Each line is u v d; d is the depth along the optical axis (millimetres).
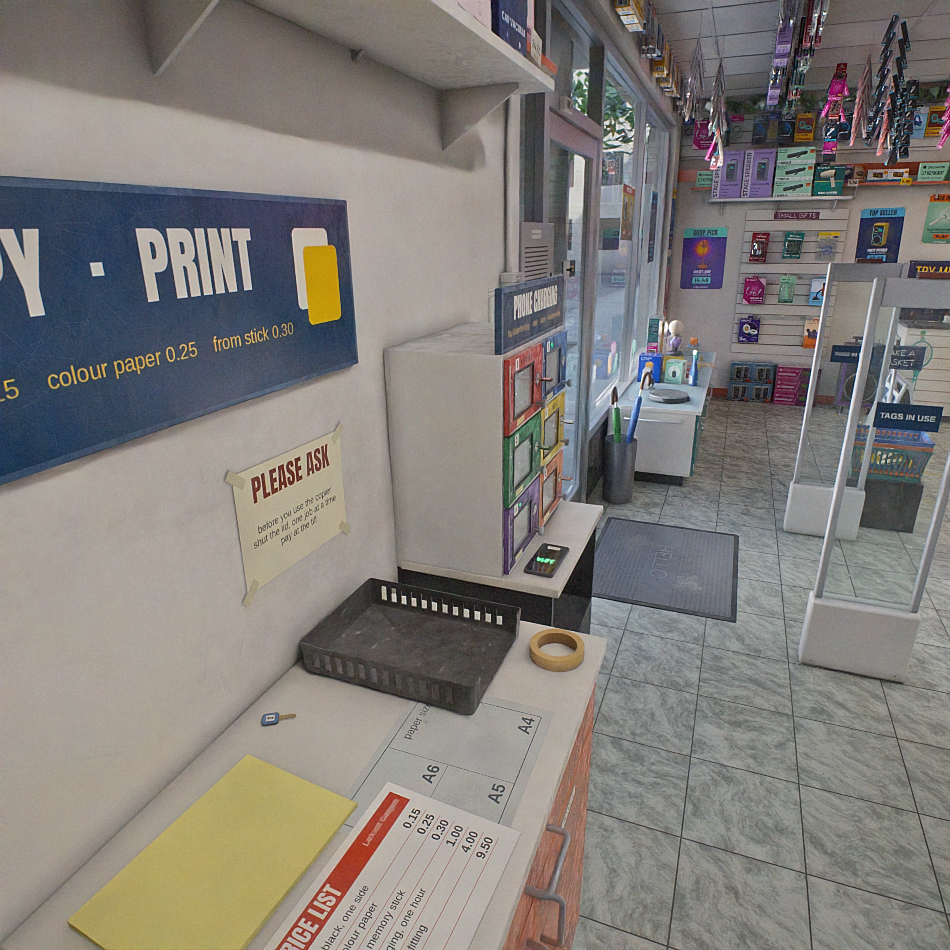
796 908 1630
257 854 814
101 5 699
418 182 1428
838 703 2353
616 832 1861
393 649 1232
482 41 1103
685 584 3177
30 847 739
